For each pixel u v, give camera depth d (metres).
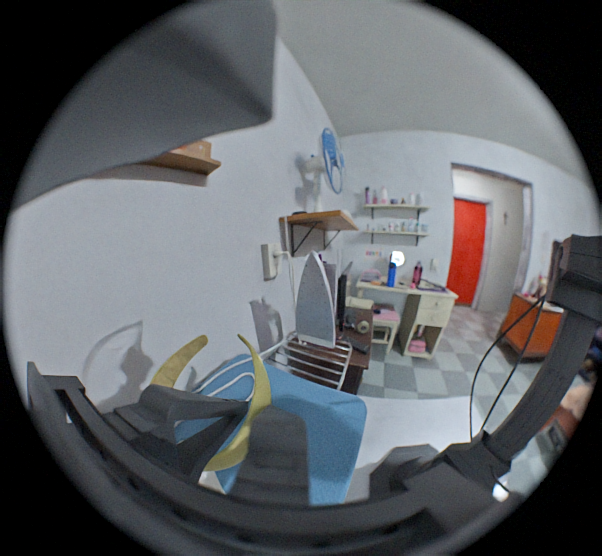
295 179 0.594
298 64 0.357
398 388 0.908
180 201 0.215
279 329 0.617
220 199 0.301
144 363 0.170
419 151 0.927
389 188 1.220
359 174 1.304
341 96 0.641
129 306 0.154
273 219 0.503
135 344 0.159
